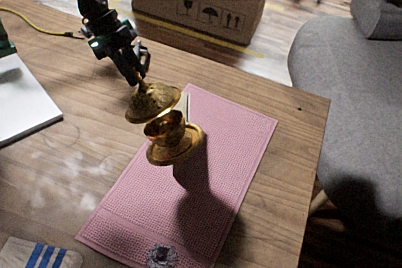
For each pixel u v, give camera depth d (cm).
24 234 78.4
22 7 123.4
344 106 160.0
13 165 87.8
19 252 75.7
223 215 86.3
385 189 138.7
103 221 81.9
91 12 60.0
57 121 97.1
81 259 76.5
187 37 259.2
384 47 187.5
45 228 79.7
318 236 180.0
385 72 175.4
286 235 85.5
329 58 177.9
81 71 109.0
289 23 284.2
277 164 97.3
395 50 187.0
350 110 158.0
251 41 265.2
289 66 198.7
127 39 62.3
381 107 160.6
